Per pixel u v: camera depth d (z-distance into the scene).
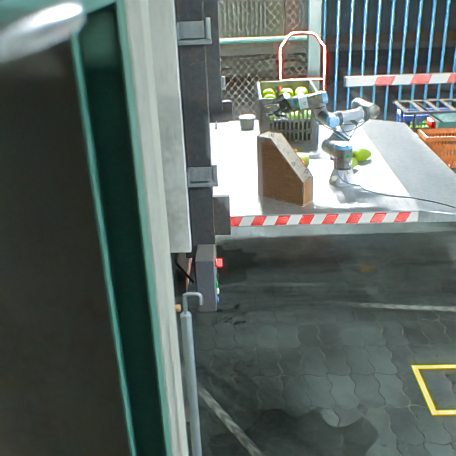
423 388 2.739
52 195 1.257
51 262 1.326
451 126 4.307
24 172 1.237
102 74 1.014
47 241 1.304
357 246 4.077
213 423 2.589
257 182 2.832
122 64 1.006
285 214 2.651
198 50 2.245
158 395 1.308
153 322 1.169
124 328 1.235
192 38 2.226
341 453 2.406
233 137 3.790
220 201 2.531
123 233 1.142
